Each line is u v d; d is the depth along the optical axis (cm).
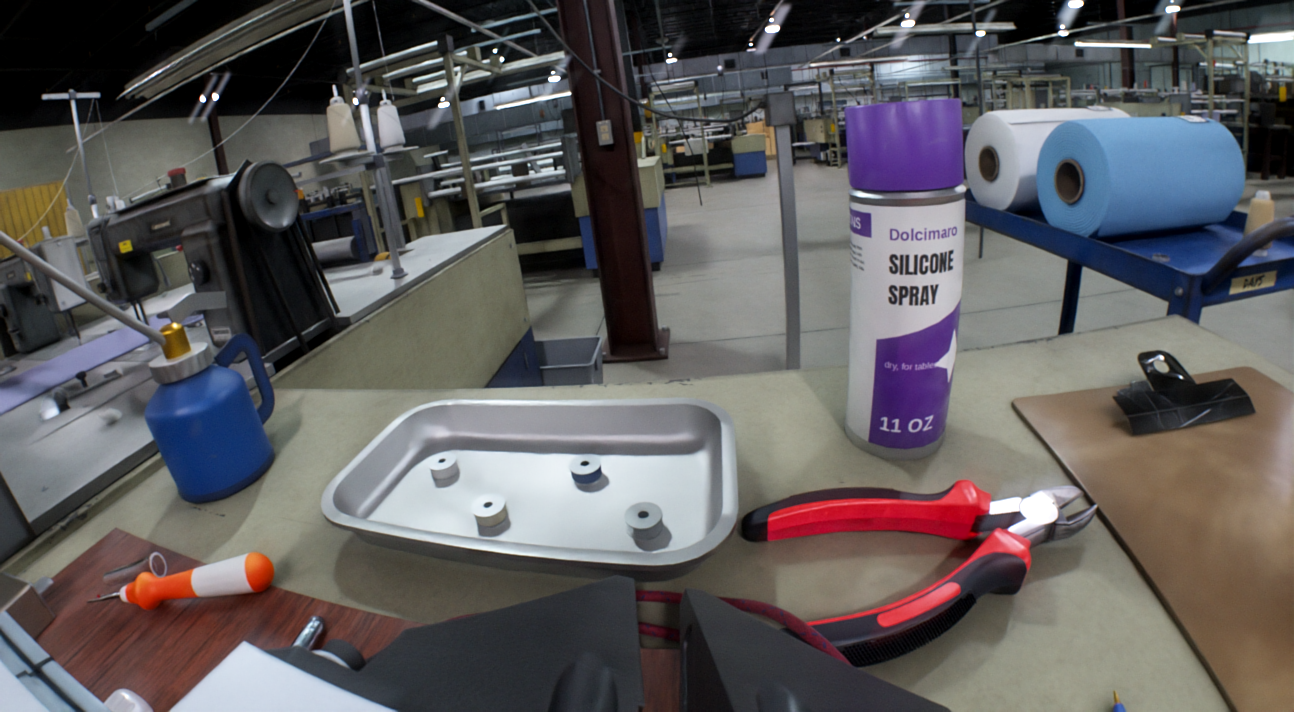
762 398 34.5
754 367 219.9
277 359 64.3
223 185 62.2
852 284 26.0
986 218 95.1
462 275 115.2
